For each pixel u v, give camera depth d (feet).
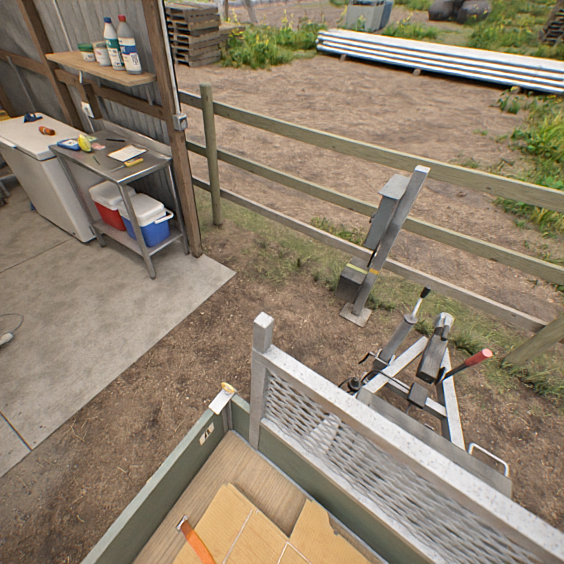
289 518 3.349
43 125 8.127
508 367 6.725
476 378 6.529
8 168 12.008
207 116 7.626
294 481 3.567
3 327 6.966
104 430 5.536
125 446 5.366
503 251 5.676
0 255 8.594
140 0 5.296
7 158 8.362
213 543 2.924
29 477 5.040
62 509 4.769
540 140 14.753
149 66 5.960
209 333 7.032
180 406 5.852
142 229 7.366
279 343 6.913
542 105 19.808
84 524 4.654
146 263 7.751
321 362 6.616
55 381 6.122
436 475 1.640
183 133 6.435
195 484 3.527
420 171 4.767
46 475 5.062
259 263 8.824
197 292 7.898
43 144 7.348
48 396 5.915
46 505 4.798
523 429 5.850
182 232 8.276
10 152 7.947
